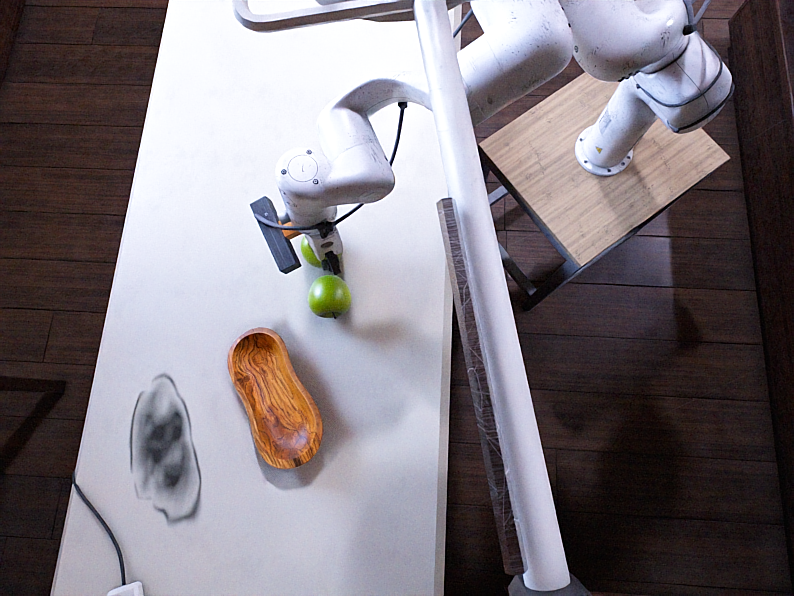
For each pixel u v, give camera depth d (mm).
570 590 198
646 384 1470
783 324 1364
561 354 1500
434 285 928
